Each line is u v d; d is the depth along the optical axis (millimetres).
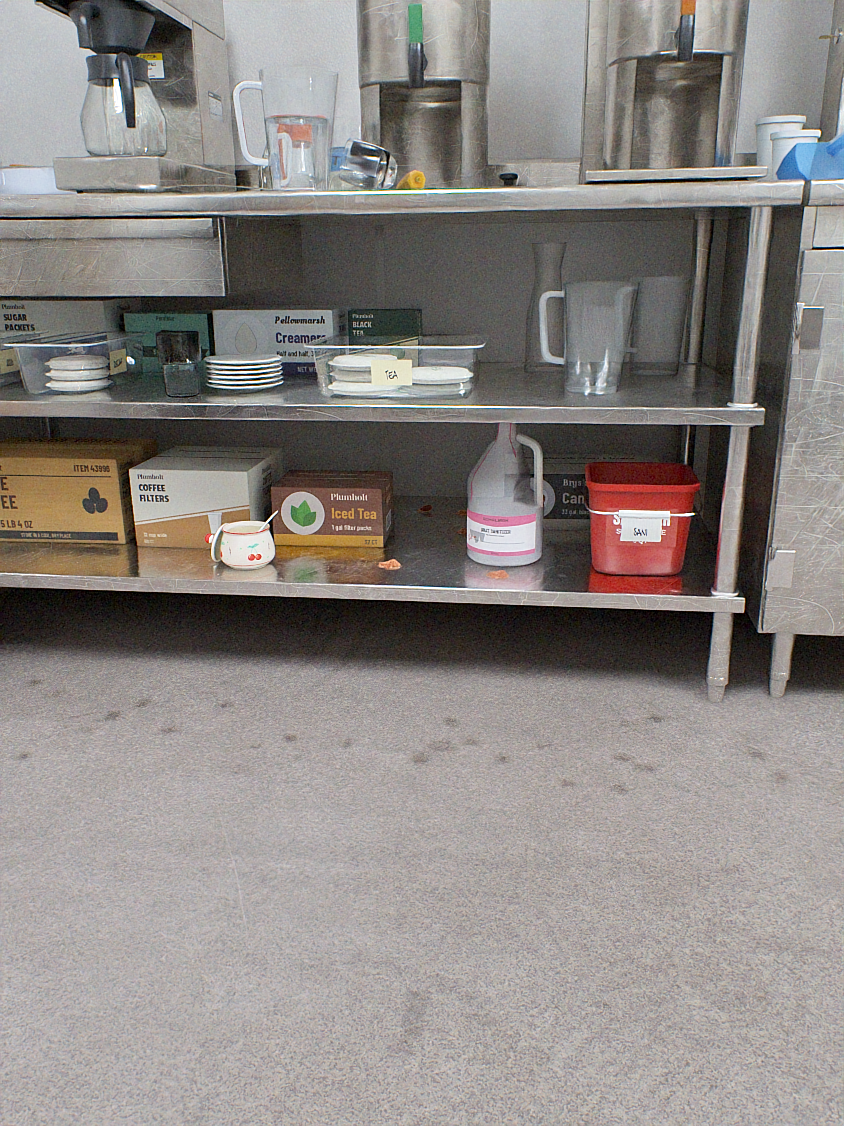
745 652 2038
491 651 2056
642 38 1614
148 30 1831
